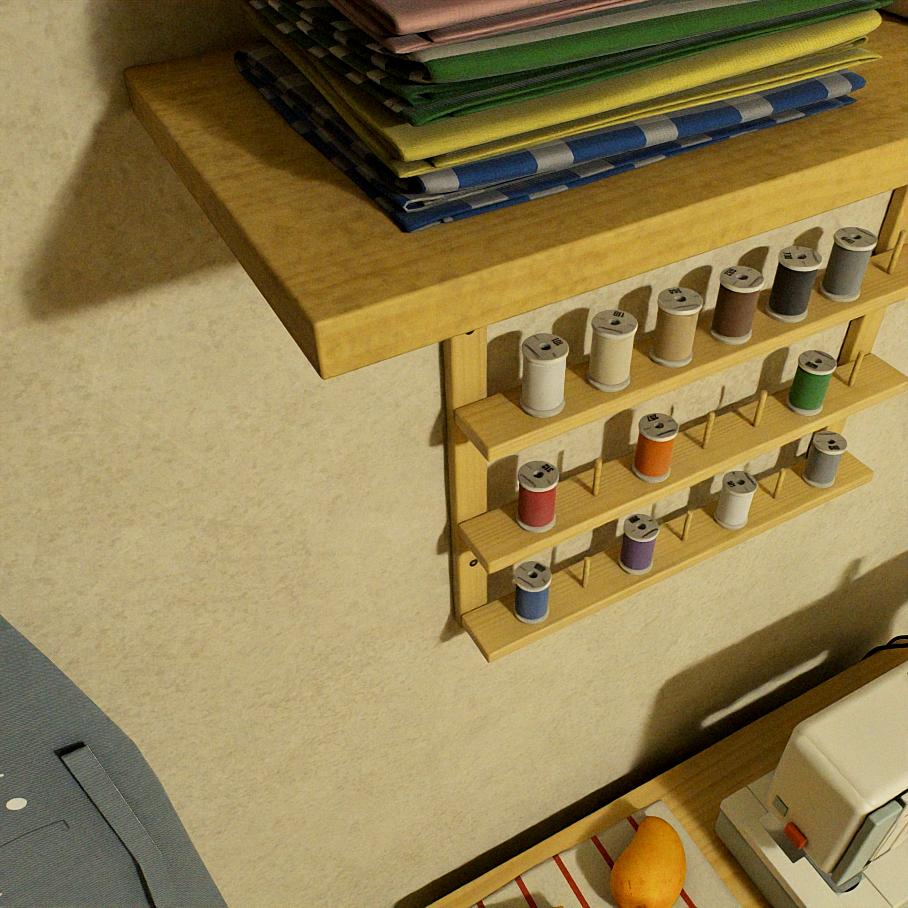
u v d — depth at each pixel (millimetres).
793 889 919
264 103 337
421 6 228
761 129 309
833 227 659
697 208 273
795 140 303
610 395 569
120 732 521
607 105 264
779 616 1056
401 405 558
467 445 591
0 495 461
